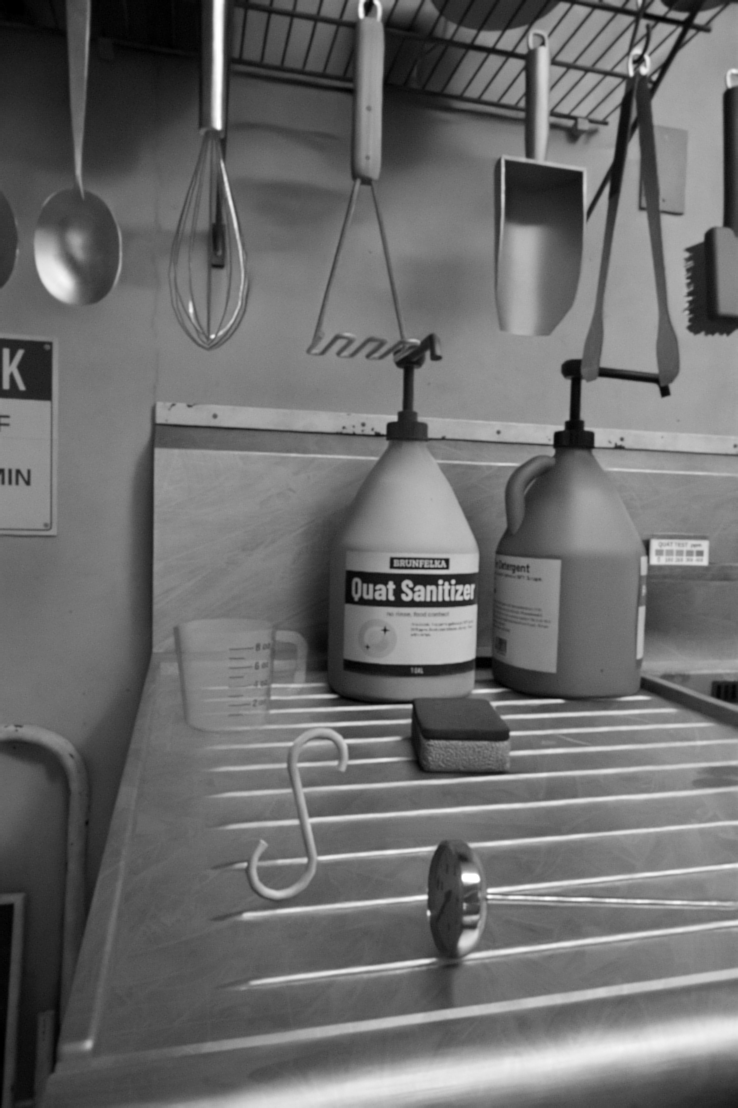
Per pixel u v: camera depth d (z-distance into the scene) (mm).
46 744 875
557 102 970
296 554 924
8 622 879
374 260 955
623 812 475
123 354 891
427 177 964
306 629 933
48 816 903
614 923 343
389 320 964
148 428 902
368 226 950
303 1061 228
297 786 353
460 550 731
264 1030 266
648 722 690
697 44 1044
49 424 874
